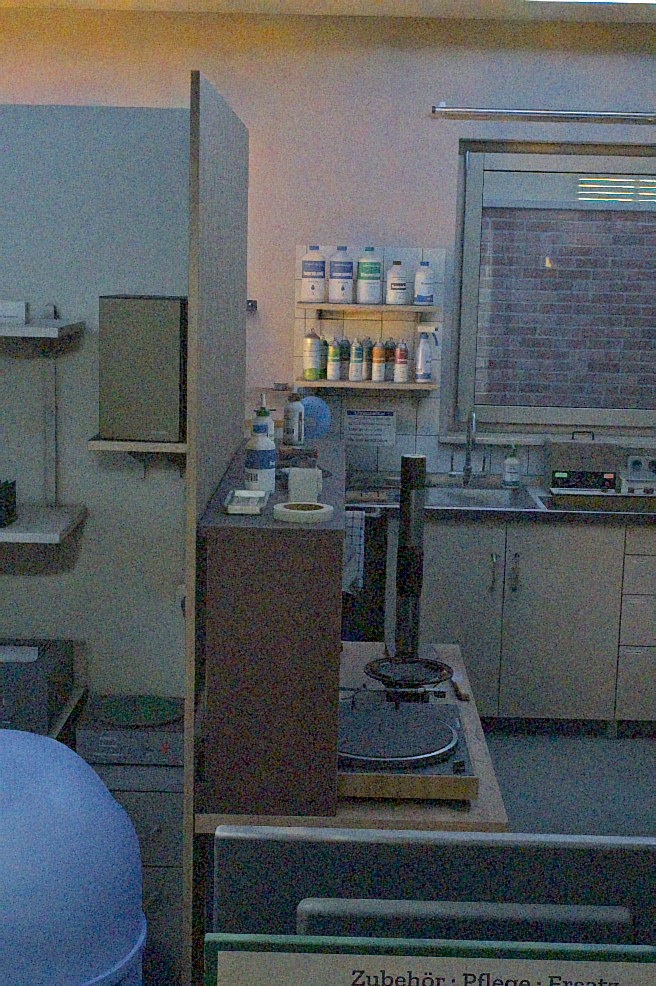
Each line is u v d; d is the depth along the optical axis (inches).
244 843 46.78
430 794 105.62
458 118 221.07
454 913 46.27
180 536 128.47
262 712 102.60
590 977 40.45
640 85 219.98
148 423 118.12
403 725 113.65
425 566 209.95
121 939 84.31
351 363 220.99
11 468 127.58
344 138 221.74
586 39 218.92
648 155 226.89
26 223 123.96
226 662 102.00
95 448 118.37
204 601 108.12
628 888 46.91
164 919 113.54
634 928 46.40
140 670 130.59
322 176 222.74
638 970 40.40
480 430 234.50
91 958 82.04
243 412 145.27
